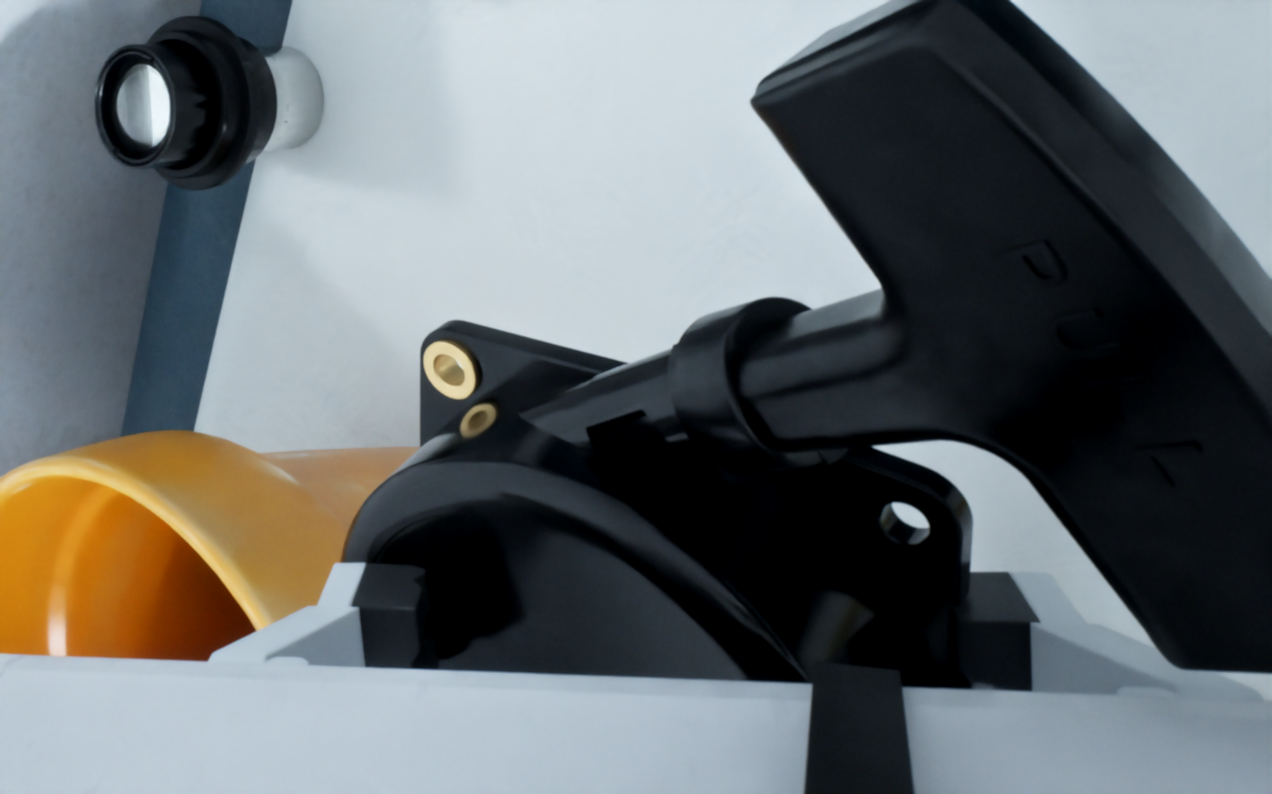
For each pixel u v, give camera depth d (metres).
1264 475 0.118
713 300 0.322
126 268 0.547
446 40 0.368
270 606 0.257
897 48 0.122
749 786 0.129
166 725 0.151
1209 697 0.146
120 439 0.313
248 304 0.430
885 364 0.143
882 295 0.151
